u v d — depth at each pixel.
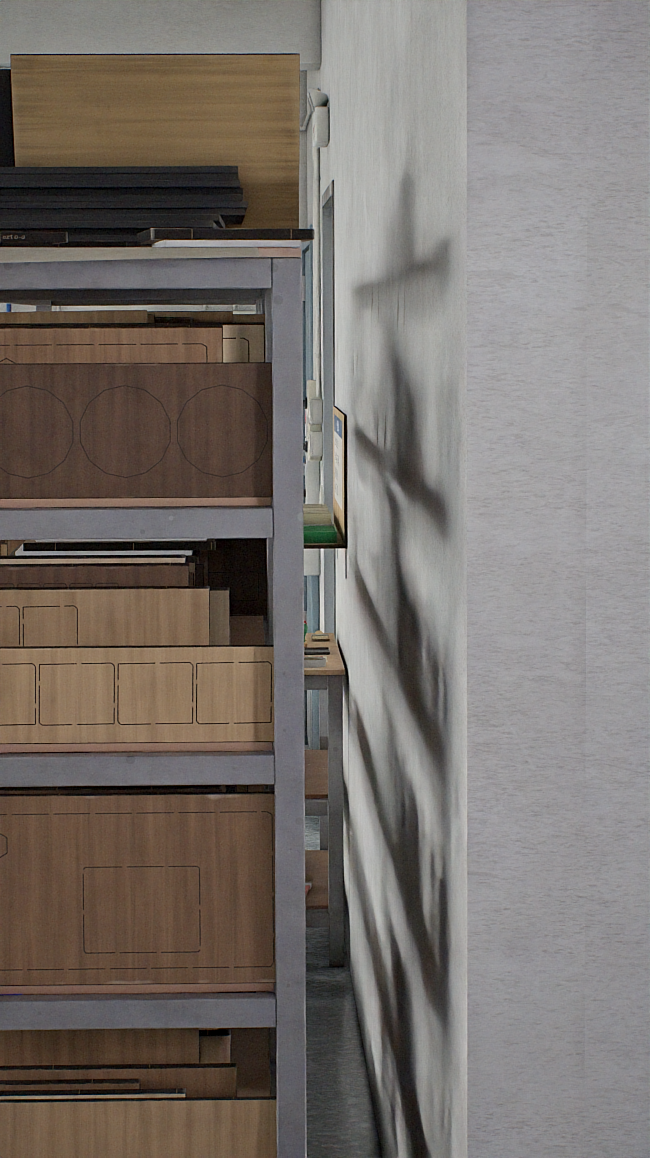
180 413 3.928
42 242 4.067
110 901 3.982
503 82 3.646
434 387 4.286
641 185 3.661
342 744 7.803
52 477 3.931
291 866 3.944
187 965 3.992
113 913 3.983
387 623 5.706
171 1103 4.007
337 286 8.451
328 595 9.826
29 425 3.924
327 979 7.709
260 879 3.985
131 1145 4.011
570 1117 3.759
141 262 3.870
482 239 3.661
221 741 3.967
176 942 3.989
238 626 5.481
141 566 4.028
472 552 3.694
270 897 3.987
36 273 3.868
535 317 3.671
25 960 3.985
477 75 3.644
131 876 3.979
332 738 7.800
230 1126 4.012
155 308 12.063
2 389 3.919
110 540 5.066
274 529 3.905
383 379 5.797
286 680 3.923
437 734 4.273
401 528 5.188
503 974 3.741
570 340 3.675
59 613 4.014
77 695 3.957
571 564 3.699
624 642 3.709
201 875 3.982
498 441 3.683
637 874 3.735
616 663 3.711
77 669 3.954
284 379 3.889
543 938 3.738
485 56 3.642
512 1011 3.745
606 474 3.691
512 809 3.723
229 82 5.117
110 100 5.127
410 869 4.983
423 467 4.555
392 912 5.592
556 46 3.644
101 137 5.159
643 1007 3.750
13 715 3.956
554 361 3.677
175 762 3.928
